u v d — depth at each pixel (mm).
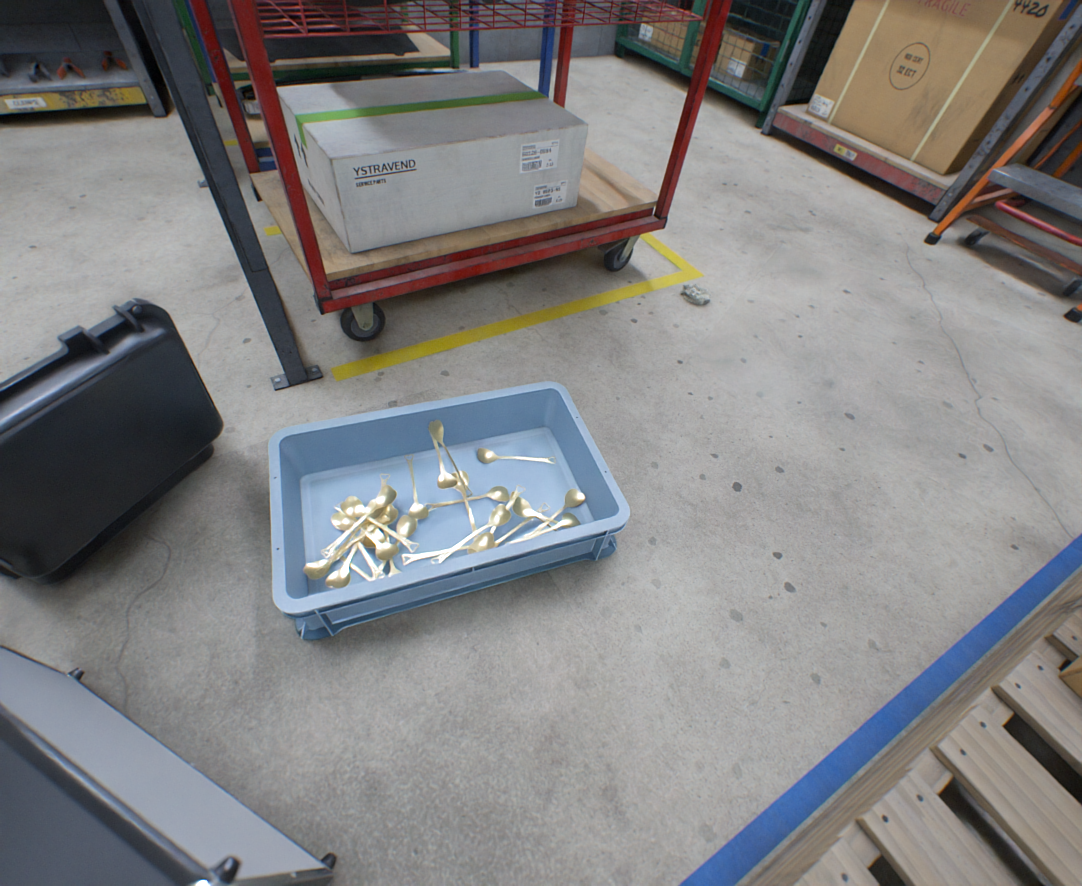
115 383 628
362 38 2050
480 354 1191
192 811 448
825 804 675
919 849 558
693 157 2076
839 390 1219
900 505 1010
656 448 1051
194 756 650
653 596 842
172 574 797
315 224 1120
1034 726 662
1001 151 1886
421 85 1198
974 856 559
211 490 899
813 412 1161
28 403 563
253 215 1498
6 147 1634
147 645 729
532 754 683
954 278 1617
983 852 562
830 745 722
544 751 687
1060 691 684
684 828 646
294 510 831
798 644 811
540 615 806
